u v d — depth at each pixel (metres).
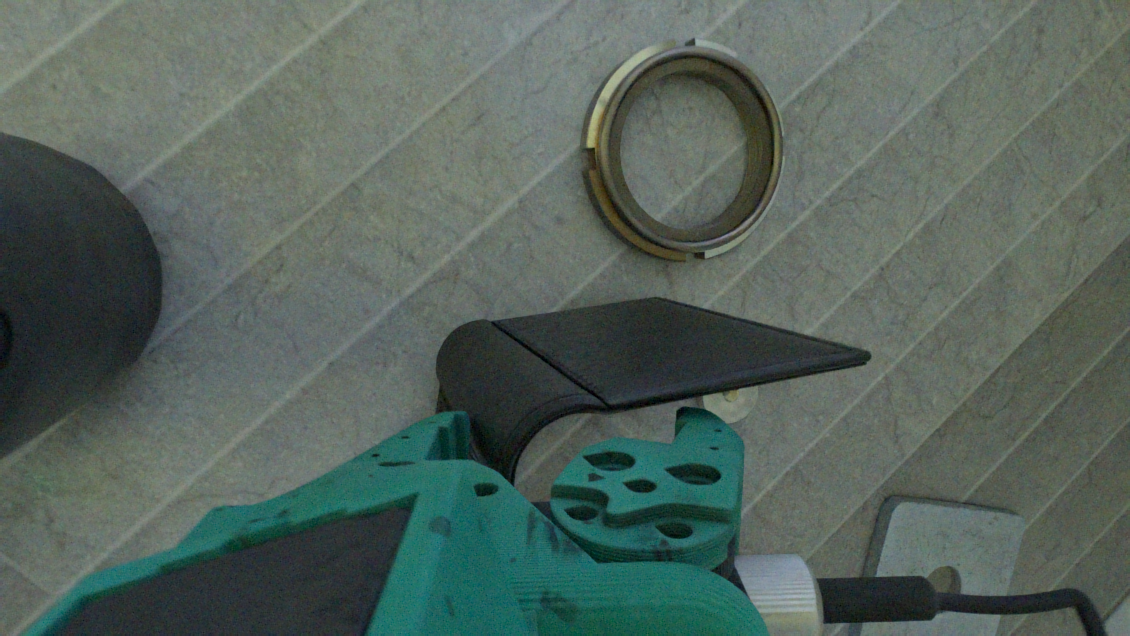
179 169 0.203
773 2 0.246
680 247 0.237
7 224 0.116
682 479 0.080
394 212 0.221
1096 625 0.082
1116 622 0.337
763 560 0.083
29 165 0.142
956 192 0.280
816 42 0.253
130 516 0.213
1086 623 0.083
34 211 0.128
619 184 0.230
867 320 0.277
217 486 0.218
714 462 0.082
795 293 0.266
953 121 0.274
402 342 0.228
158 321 0.207
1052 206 0.294
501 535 0.066
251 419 0.218
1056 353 0.307
